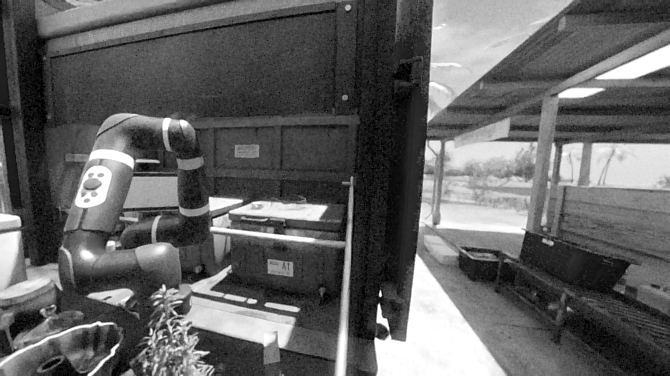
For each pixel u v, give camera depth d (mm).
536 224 2118
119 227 1381
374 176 590
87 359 514
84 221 374
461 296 1944
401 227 590
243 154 1472
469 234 4021
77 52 880
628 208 1404
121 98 854
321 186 1378
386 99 562
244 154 1470
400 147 652
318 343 622
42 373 400
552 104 1981
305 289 873
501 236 3915
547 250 1617
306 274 865
